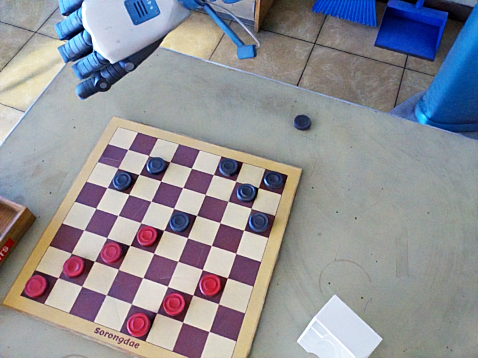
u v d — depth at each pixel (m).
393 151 0.778
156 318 0.618
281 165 0.750
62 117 0.814
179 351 0.596
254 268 0.656
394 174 0.753
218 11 2.029
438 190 0.738
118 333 0.607
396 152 0.777
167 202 0.712
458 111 1.284
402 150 0.779
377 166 0.762
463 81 1.184
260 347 0.608
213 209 0.706
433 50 1.937
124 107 0.827
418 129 0.803
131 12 0.584
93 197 0.717
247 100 0.837
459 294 0.647
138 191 0.723
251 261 0.662
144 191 0.723
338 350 0.537
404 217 0.712
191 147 0.768
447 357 0.603
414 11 1.947
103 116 0.816
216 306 0.627
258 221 0.686
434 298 0.644
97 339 0.603
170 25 0.597
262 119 0.814
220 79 0.864
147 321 0.606
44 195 0.730
